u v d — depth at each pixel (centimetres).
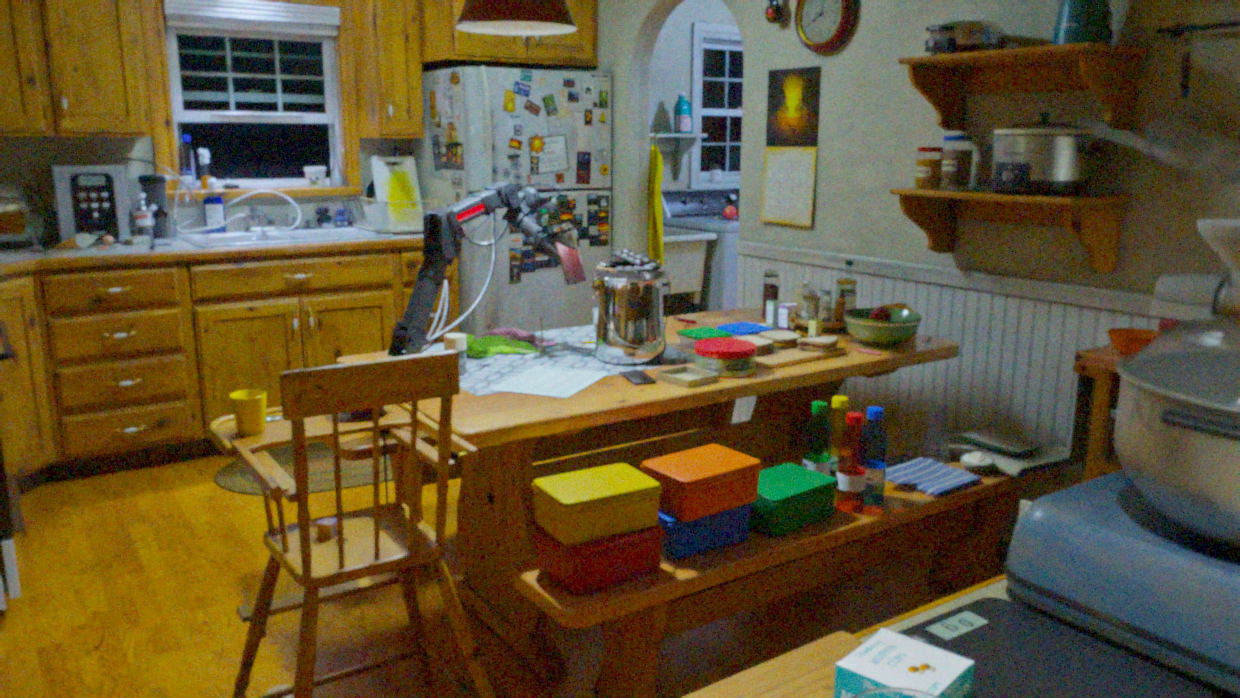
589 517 198.4
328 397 172.3
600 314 270.0
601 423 226.4
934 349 292.1
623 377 255.3
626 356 266.0
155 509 360.6
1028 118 295.3
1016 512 314.7
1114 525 89.7
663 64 582.4
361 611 283.7
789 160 381.7
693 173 607.7
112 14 389.8
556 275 479.7
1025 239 301.0
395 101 461.6
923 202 309.9
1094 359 234.5
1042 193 281.4
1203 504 80.3
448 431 188.2
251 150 471.8
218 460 415.5
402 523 206.4
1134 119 268.7
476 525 275.1
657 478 215.9
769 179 392.0
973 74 307.2
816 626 276.2
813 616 282.0
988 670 81.2
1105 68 256.3
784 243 390.8
